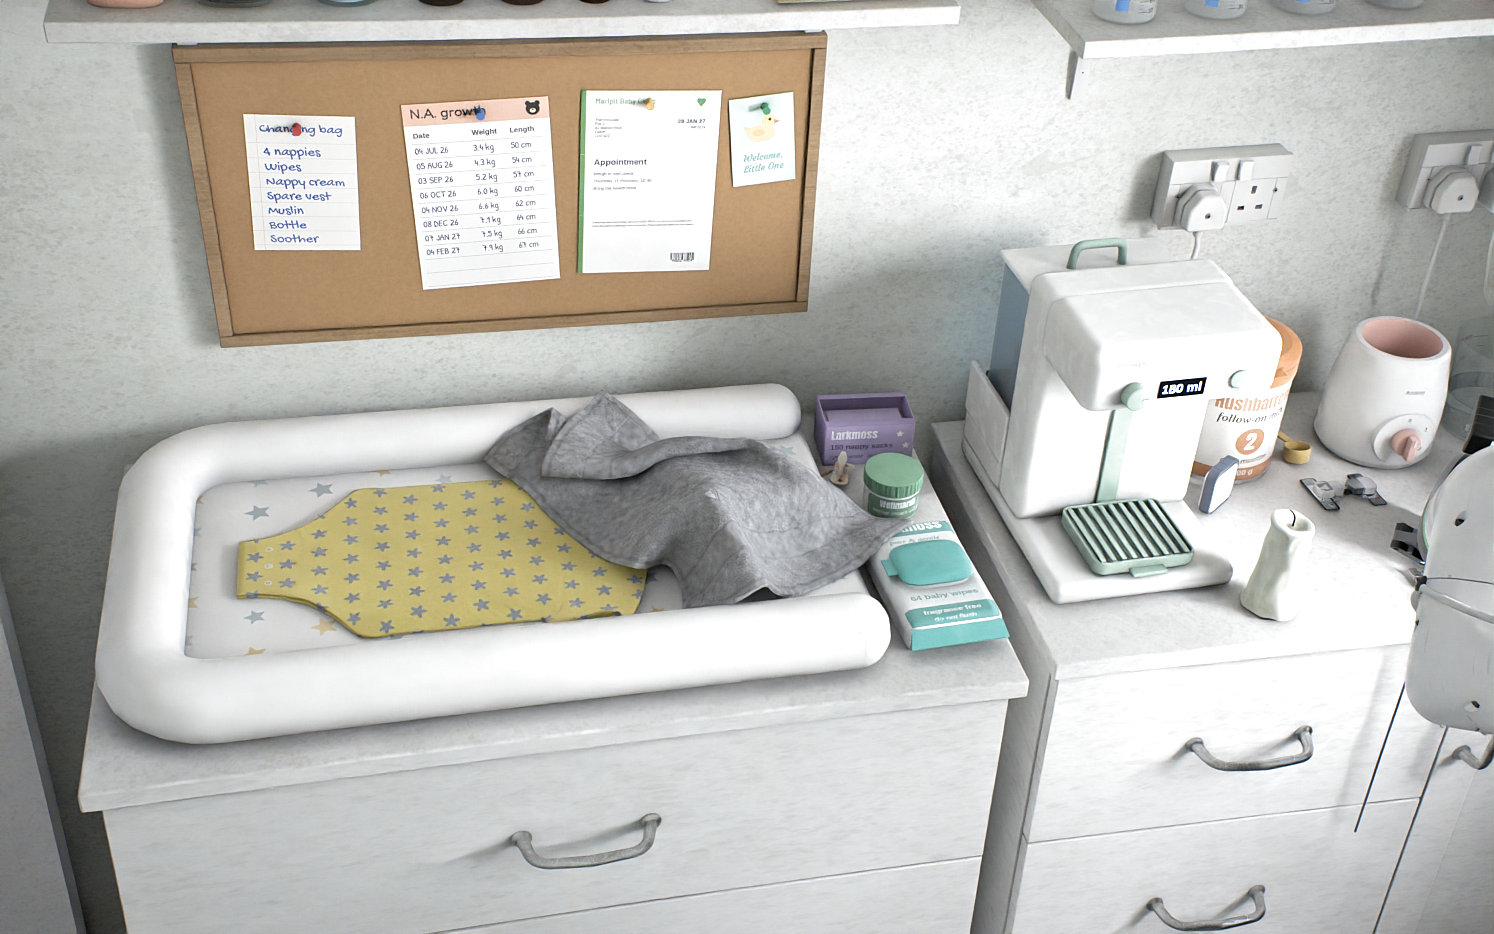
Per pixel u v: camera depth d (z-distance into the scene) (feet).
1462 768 6.725
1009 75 6.322
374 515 6.013
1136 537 6.306
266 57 5.651
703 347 6.694
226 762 5.203
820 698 5.550
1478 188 6.935
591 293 6.402
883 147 6.373
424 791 5.418
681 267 6.417
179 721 5.116
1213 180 6.623
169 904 5.448
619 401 6.397
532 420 6.317
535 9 5.201
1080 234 6.779
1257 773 6.498
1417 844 6.937
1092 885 6.668
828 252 6.575
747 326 6.683
